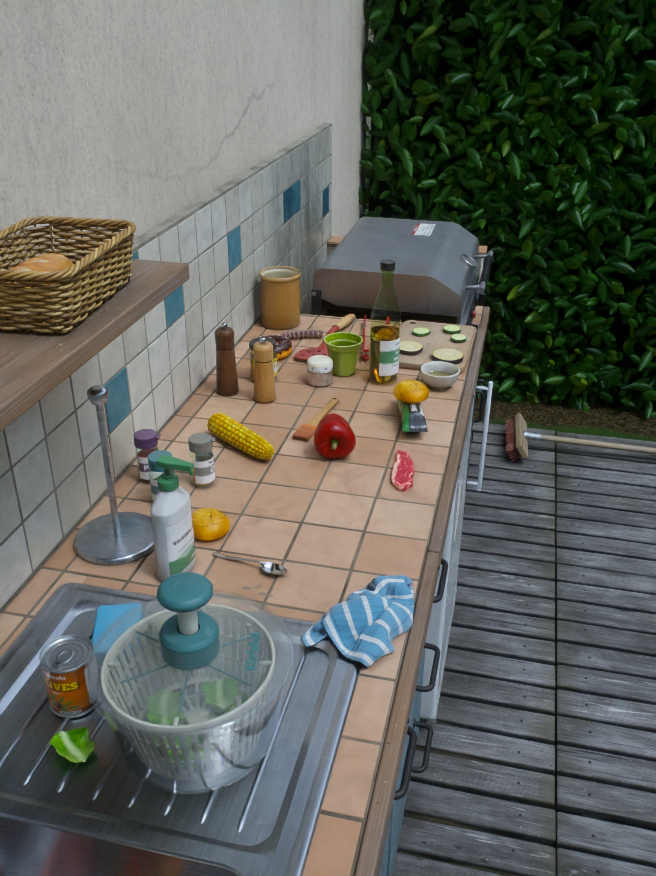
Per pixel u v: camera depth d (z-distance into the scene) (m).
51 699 1.086
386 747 1.050
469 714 2.277
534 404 3.980
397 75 3.489
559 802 2.034
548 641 2.532
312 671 1.171
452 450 1.716
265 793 0.995
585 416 3.873
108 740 1.063
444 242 2.664
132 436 1.657
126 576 1.349
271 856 0.917
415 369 2.072
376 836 0.941
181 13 1.718
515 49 3.355
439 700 2.321
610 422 3.821
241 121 2.138
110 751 1.048
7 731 1.075
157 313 1.705
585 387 3.906
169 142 1.734
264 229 2.337
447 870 1.877
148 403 1.713
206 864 0.912
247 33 2.106
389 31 3.430
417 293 2.386
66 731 1.067
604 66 3.248
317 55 2.773
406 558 1.396
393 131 3.541
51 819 0.955
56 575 1.351
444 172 3.579
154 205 1.699
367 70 3.476
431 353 2.120
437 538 1.445
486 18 3.241
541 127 3.409
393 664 1.179
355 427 1.804
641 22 3.167
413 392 1.775
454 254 2.610
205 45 1.857
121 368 1.579
